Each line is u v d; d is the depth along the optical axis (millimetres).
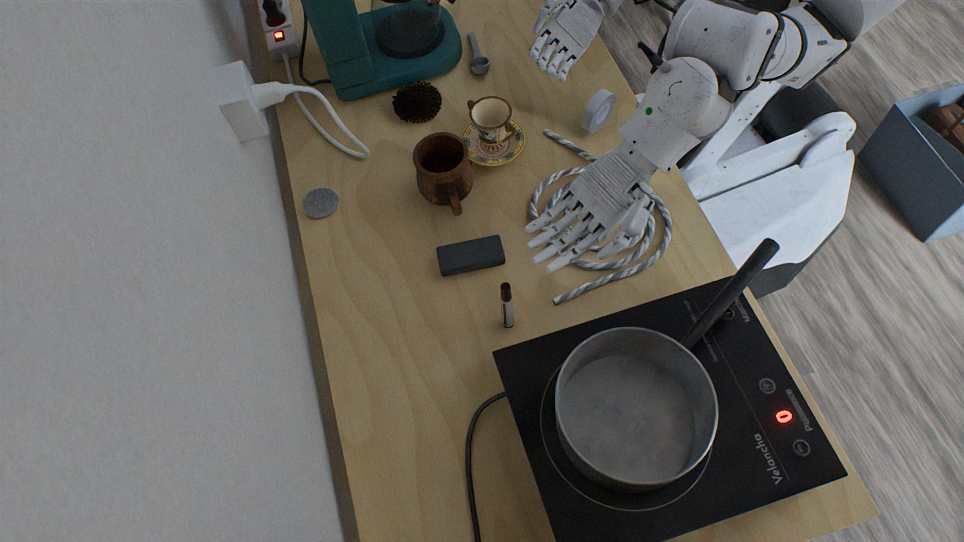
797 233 1524
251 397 630
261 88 890
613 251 732
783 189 1489
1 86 362
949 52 2149
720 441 762
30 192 359
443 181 953
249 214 841
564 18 1033
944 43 2170
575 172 1035
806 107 1498
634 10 2361
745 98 1277
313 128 1133
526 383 816
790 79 876
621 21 2338
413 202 1038
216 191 723
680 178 1021
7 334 305
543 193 1027
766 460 748
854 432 1570
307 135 1126
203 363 535
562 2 1007
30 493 288
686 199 1001
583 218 785
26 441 296
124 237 460
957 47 2157
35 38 417
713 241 961
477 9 1253
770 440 758
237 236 753
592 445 767
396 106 1120
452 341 914
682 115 679
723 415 777
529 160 1062
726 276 931
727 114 730
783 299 1757
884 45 2186
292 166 1094
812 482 732
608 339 772
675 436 764
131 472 376
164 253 523
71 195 403
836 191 1546
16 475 283
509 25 1224
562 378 750
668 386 795
